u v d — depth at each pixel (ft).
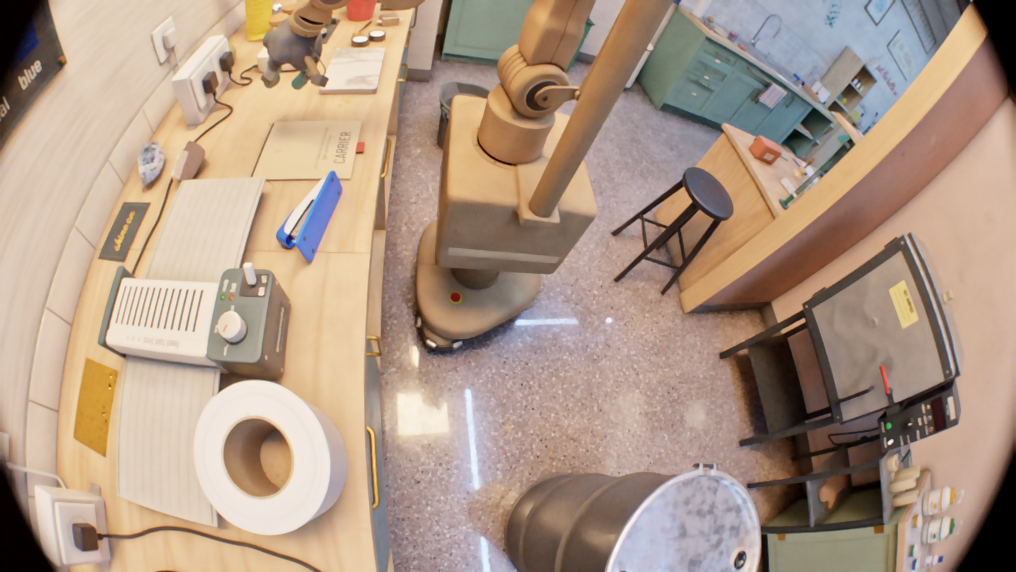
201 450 0.769
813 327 3.557
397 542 3.203
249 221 1.419
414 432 3.912
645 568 1.696
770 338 5.249
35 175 0.561
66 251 0.868
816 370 5.001
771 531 3.708
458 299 3.928
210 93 1.660
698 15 7.333
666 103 9.167
